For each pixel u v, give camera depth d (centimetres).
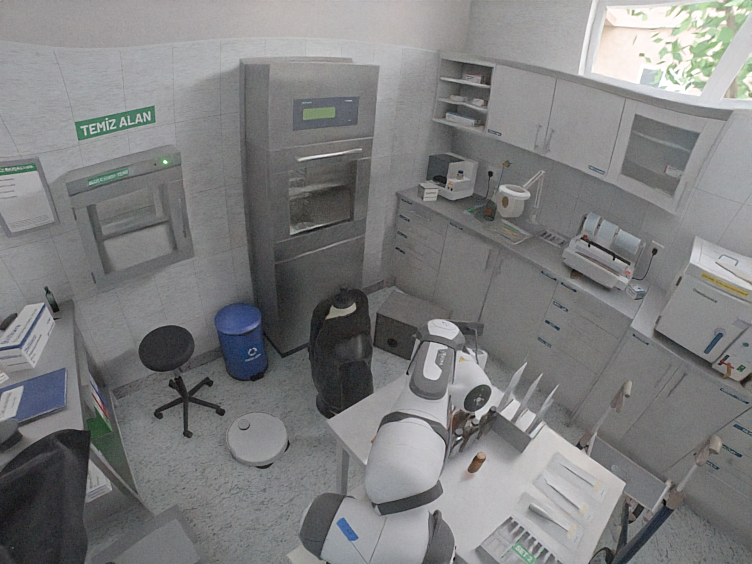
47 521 70.2
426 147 280.1
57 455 83.6
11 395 97.8
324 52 186.3
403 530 39.2
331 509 41.3
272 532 146.1
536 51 210.0
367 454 100.6
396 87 232.1
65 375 109.4
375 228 286.4
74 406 101.0
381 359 256.5
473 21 236.4
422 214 271.2
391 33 206.2
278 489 167.7
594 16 176.4
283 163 174.8
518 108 209.9
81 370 120.6
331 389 185.1
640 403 163.6
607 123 168.1
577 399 207.5
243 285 229.4
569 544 74.3
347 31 187.3
